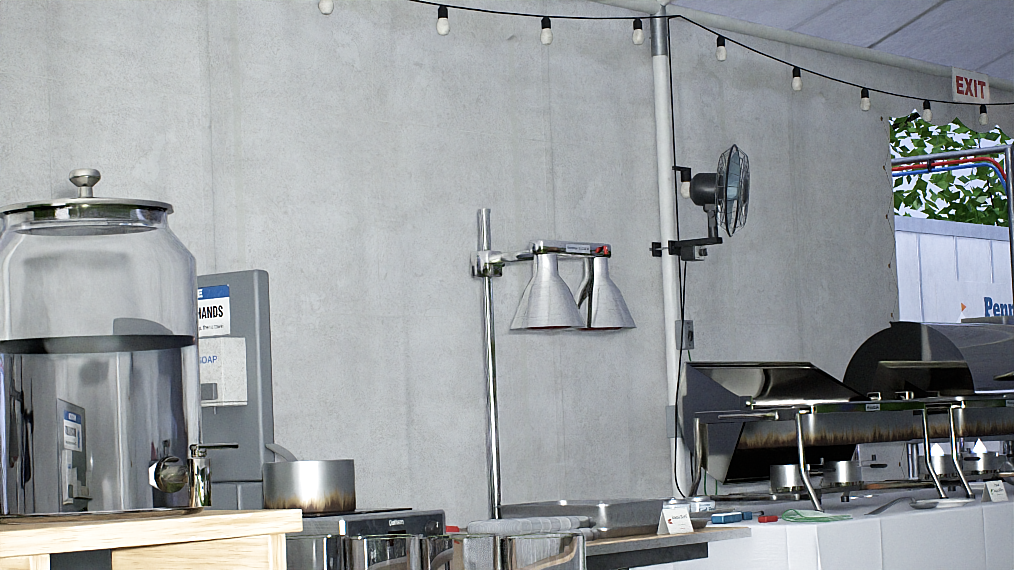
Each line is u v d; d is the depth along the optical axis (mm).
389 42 6563
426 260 6619
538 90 7116
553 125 7161
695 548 4832
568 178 7201
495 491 5013
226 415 5211
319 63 6311
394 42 6580
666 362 7568
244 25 6091
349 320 6325
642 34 7331
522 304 4794
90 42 5646
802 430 5225
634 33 7335
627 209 7464
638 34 7326
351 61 6415
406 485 6472
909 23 8681
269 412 5164
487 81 6910
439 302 6647
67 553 4873
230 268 5980
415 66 6640
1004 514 5512
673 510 4709
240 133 6045
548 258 4806
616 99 7455
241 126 6051
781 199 8246
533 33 7110
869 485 5635
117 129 5687
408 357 6521
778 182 8242
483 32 6898
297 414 6134
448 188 6718
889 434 5560
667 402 7556
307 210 6224
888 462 8743
